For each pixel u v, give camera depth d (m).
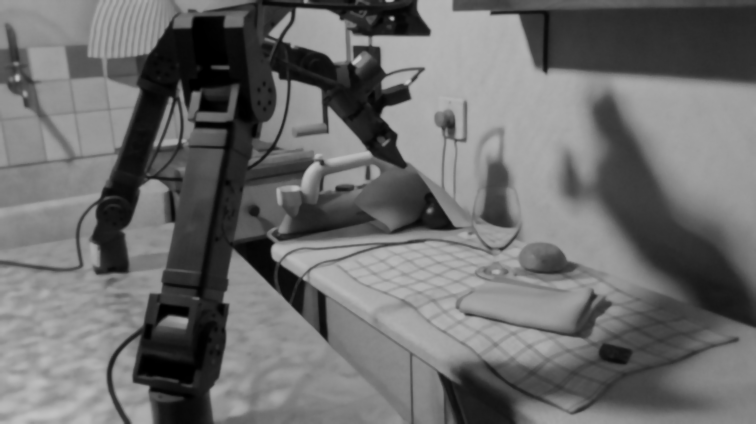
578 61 1.160
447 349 0.855
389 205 1.319
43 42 2.059
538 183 1.289
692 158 1.012
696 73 0.984
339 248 1.228
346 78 1.194
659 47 1.027
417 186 1.369
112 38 2.053
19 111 2.057
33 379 0.845
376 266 1.134
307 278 1.138
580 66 1.158
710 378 0.773
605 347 0.836
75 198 1.696
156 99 1.137
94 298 1.082
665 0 0.840
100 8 2.040
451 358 0.835
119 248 1.186
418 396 1.794
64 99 2.115
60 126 2.125
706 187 1.001
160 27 2.098
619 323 0.907
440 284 1.053
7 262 1.238
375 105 1.263
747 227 0.959
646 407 0.721
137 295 1.088
